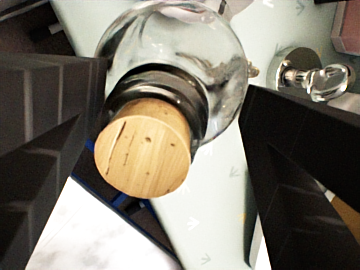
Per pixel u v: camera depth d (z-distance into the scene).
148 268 0.432
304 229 0.054
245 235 0.373
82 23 0.248
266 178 0.064
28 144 0.056
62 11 0.241
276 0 0.312
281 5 0.316
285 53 0.318
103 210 0.385
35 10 0.985
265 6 0.309
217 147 0.327
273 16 0.315
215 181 0.336
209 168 0.329
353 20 0.327
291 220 0.055
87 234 0.384
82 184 0.377
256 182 0.068
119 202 1.111
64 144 0.057
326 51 0.354
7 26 0.966
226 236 0.362
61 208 0.364
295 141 0.055
